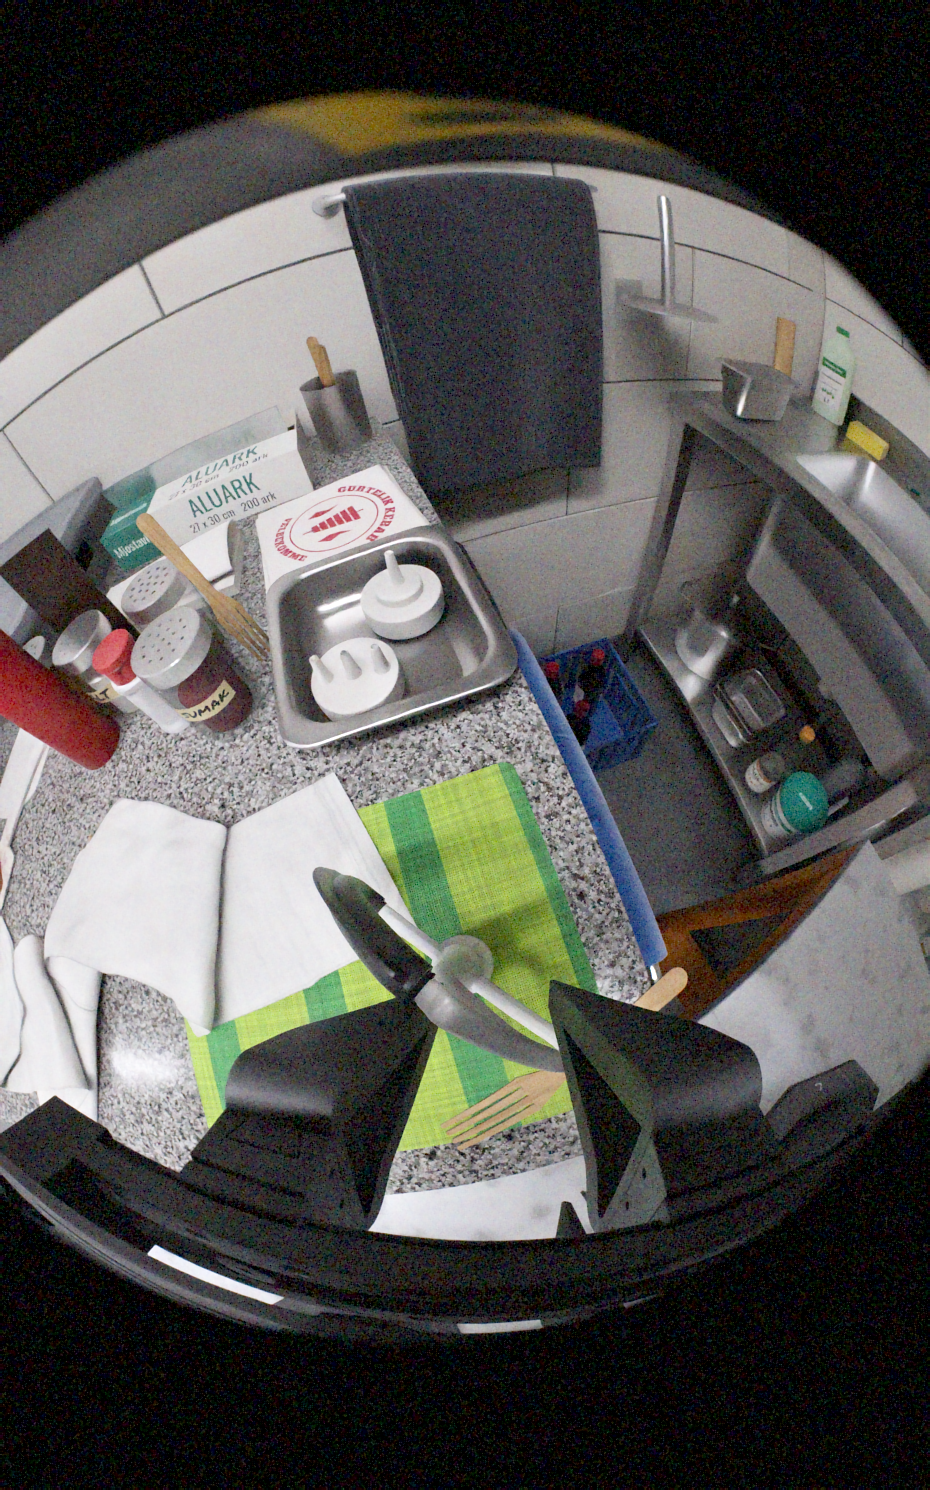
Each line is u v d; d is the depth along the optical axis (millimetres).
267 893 261
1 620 357
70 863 304
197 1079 204
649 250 372
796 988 240
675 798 1113
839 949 239
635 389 621
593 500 843
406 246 336
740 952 860
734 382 486
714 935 905
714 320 359
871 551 352
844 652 502
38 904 289
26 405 388
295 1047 64
